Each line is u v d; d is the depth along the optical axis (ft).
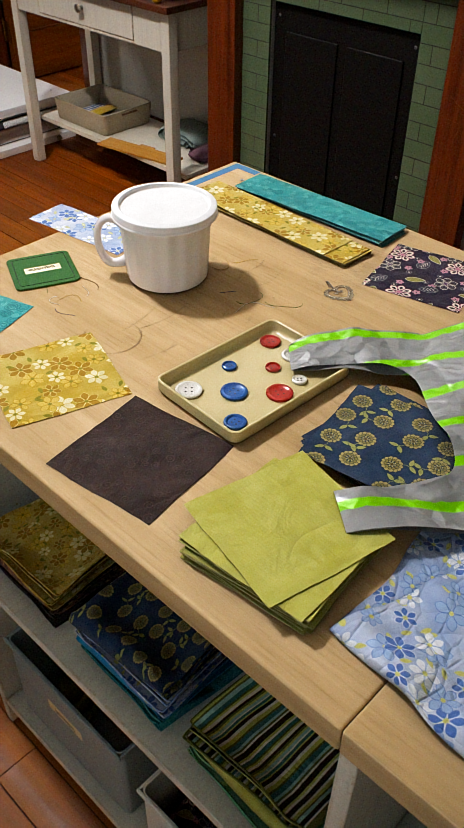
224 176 4.003
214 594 2.007
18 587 3.626
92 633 3.055
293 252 3.396
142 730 3.111
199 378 2.676
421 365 2.644
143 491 2.281
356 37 7.164
